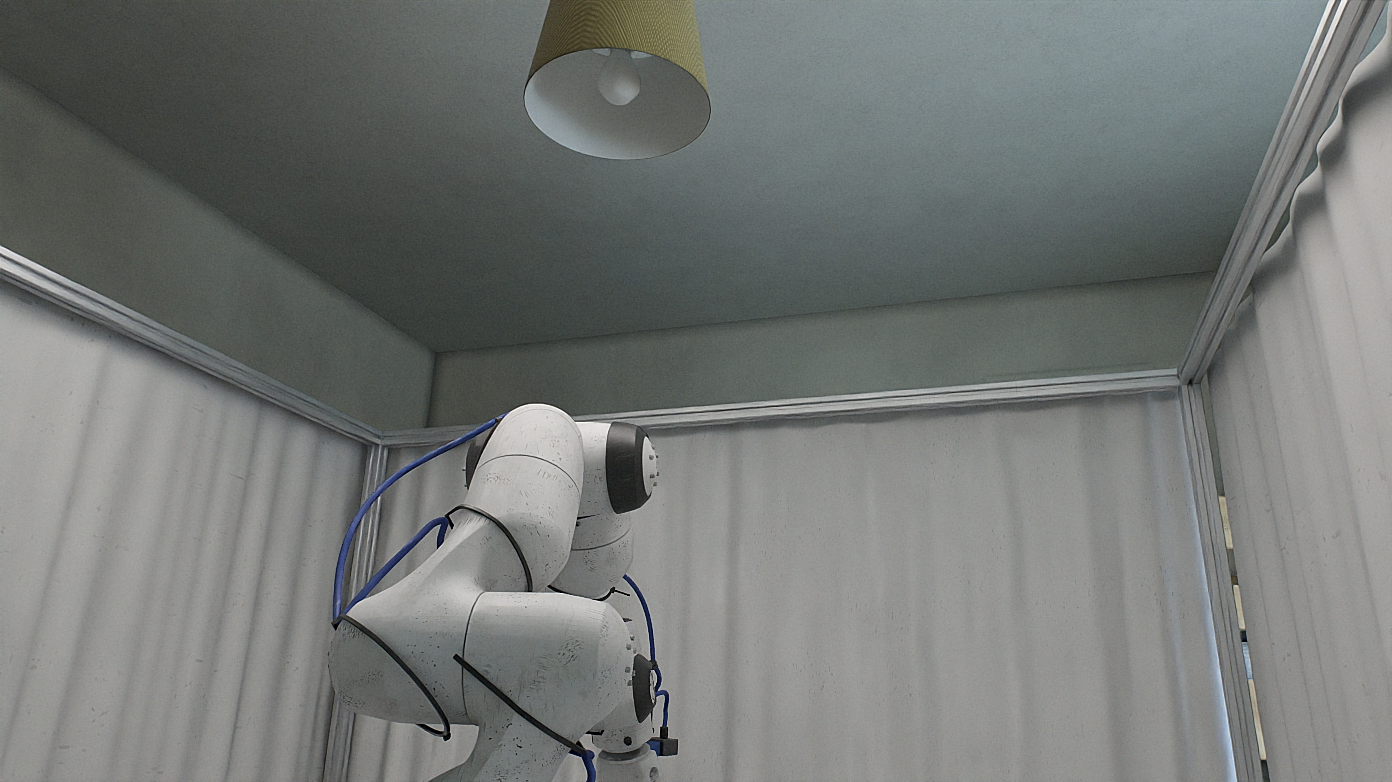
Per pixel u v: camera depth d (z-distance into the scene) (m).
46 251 2.060
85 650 1.415
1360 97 0.890
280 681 1.778
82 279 2.137
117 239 2.231
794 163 2.281
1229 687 1.449
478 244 2.691
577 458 1.003
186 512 1.607
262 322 2.654
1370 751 1.029
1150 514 1.597
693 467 1.865
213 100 2.096
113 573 1.470
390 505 2.040
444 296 3.018
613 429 1.103
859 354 2.986
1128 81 1.975
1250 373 1.356
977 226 2.543
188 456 1.617
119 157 2.255
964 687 1.600
